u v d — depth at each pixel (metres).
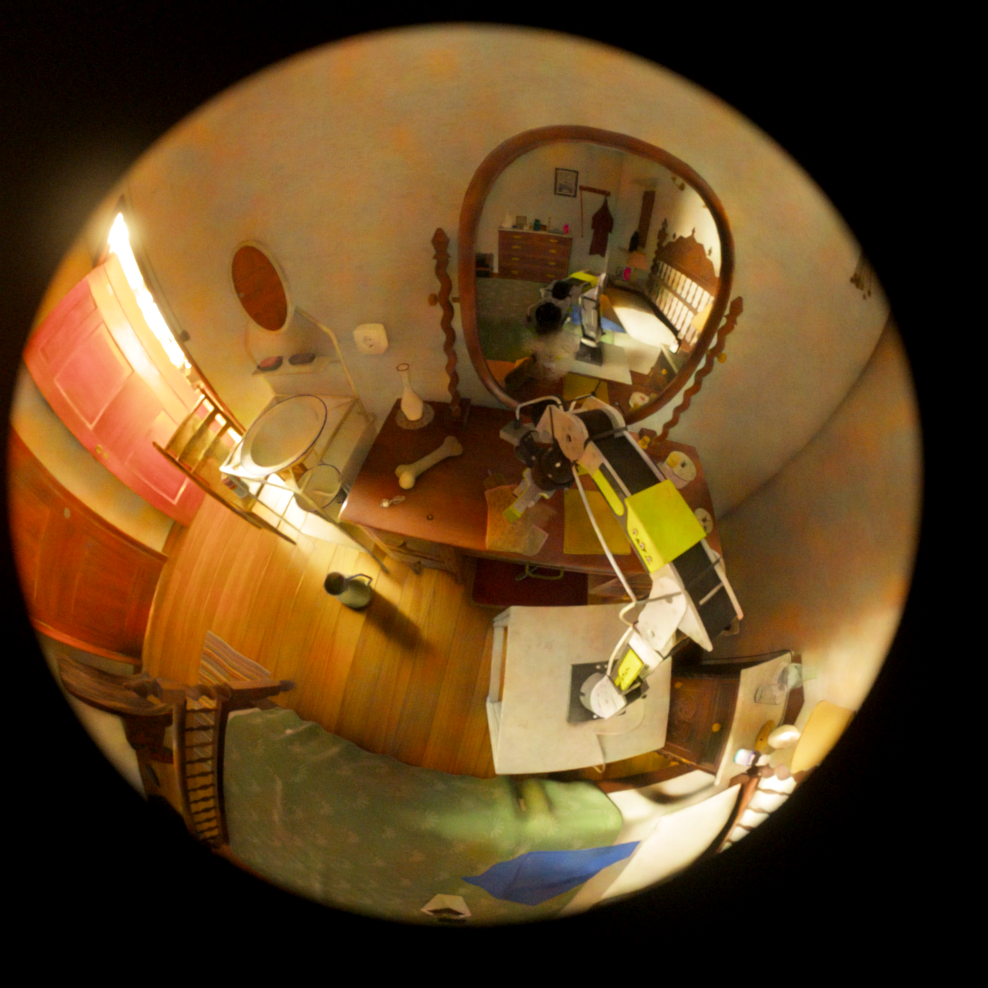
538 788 0.463
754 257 0.205
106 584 0.588
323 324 0.648
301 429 0.870
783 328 0.278
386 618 1.137
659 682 0.405
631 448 0.269
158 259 0.320
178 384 1.161
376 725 0.835
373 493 0.642
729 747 0.213
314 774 0.361
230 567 1.248
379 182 0.308
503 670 0.989
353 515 0.610
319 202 0.336
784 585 0.480
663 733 0.320
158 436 1.060
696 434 0.673
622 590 0.746
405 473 0.627
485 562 0.857
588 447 0.278
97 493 0.606
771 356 0.355
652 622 0.208
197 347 0.745
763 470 0.664
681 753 0.377
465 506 0.614
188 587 1.136
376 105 0.134
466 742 0.796
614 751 0.325
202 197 0.206
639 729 0.345
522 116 0.158
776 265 0.178
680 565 0.186
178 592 1.101
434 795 0.417
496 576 0.829
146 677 0.600
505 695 0.442
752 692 0.292
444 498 0.628
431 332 0.635
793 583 0.435
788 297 0.211
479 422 0.757
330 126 0.162
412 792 0.411
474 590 0.813
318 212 0.359
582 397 0.330
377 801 0.332
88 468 0.522
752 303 0.291
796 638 0.318
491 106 0.146
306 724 0.621
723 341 0.338
